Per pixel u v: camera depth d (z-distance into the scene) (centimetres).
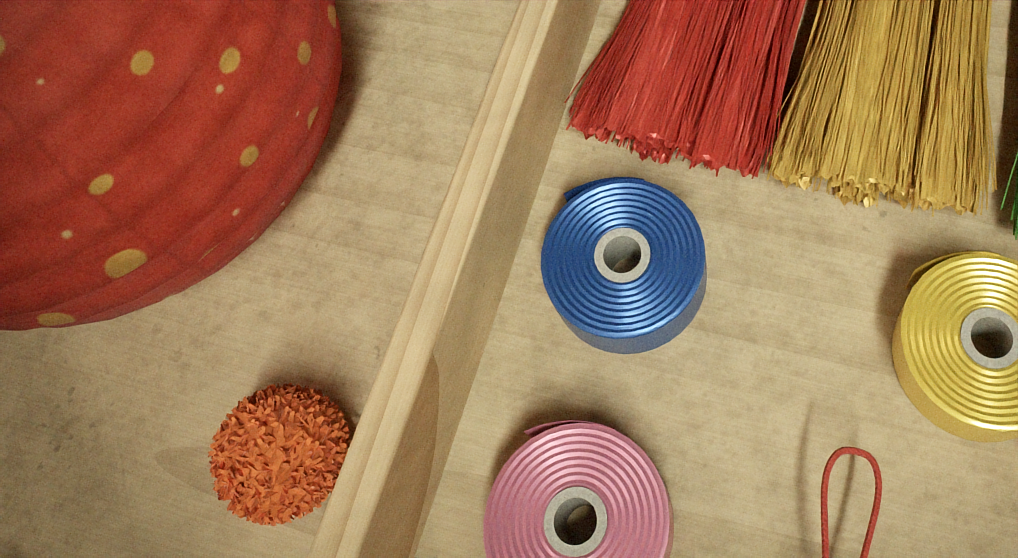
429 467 32.5
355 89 42.0
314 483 31.6
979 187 36.1
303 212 39.3
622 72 37.6
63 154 26.0
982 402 31.8
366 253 38.3
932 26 38.5
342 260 38.2
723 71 37.5
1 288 27.6
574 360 35.7
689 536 32.6
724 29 38.9
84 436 35.6
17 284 27.6
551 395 35.2
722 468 33.6
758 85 37.4
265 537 33.5
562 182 39.2
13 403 36.4
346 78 42.3
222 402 35.9
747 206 38.1
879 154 35.4
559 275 34.8
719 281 36.8
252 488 30.8
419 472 31.7
